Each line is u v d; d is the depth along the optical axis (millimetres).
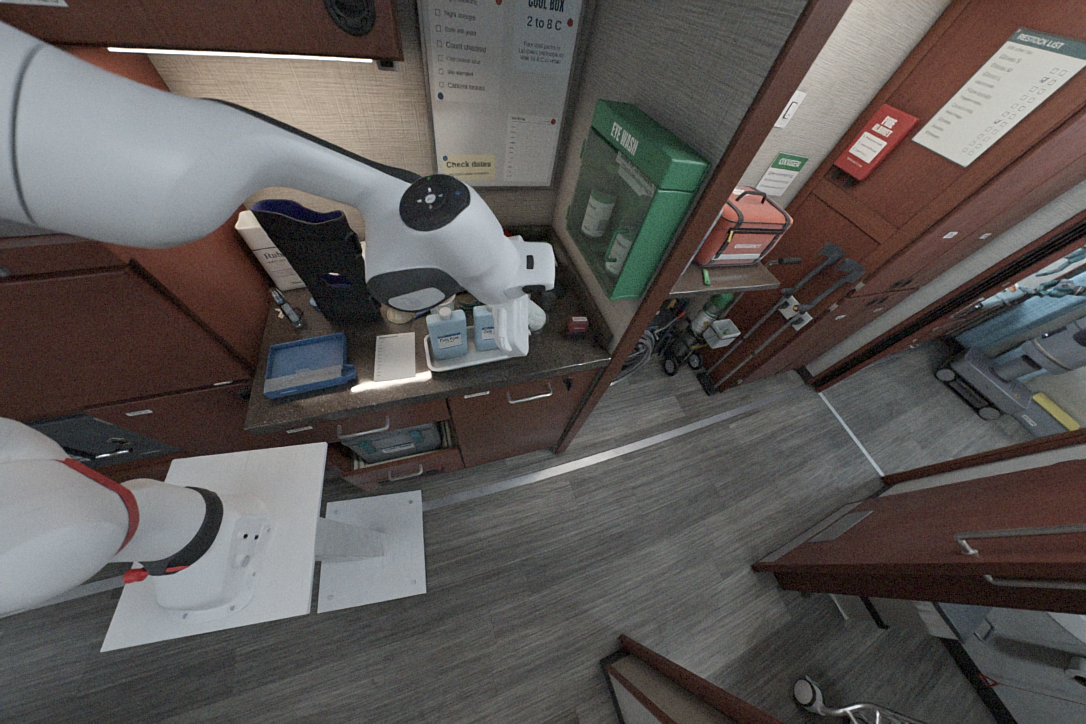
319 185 294
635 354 1800
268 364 666
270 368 671
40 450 265
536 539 1393
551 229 1096
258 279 754
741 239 1024
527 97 735
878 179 1055
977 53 770
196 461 575
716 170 444
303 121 634
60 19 274
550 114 786
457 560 1290
